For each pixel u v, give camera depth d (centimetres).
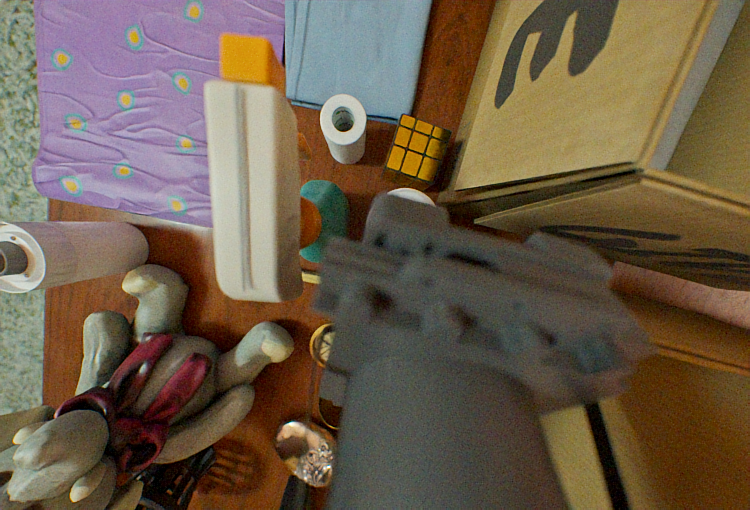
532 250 5.5
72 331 31.4
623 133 8.1
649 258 16.5
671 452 20.5
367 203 29.3
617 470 5.2
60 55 25.3
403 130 22.5
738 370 9.2
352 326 5.1
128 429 21.2
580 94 10.0
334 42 24.8
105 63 25.7
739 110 21.7
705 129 23.7
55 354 32.0
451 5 25.7
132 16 24.9
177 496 28.0
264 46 6.8
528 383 5.8
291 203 8.9
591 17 10.1
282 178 7.7
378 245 5.8
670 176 7.8
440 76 26.9
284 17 25.2
